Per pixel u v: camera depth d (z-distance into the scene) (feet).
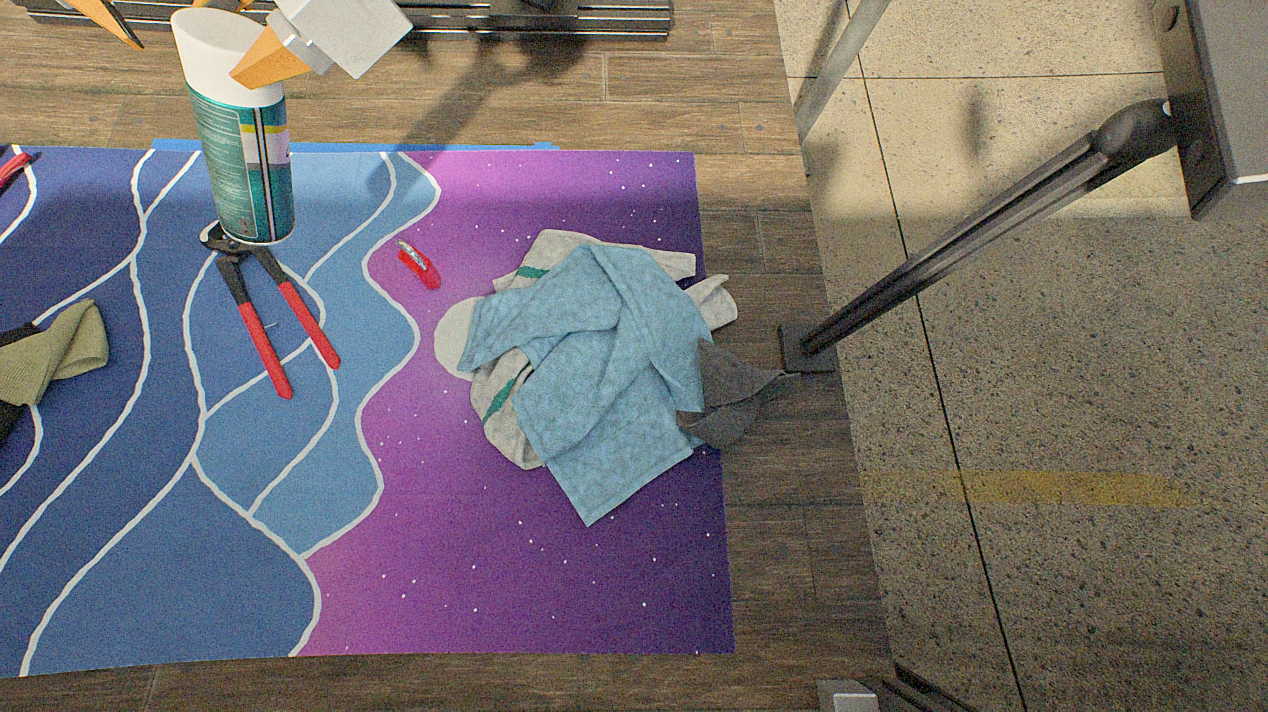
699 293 1.885
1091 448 4.312
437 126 2.234
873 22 3.661
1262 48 0.638
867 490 4.157
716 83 2.347
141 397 1.809
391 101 2.277
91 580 1.618
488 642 1.573
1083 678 3.761
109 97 2.248
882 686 1.492
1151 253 4.951
